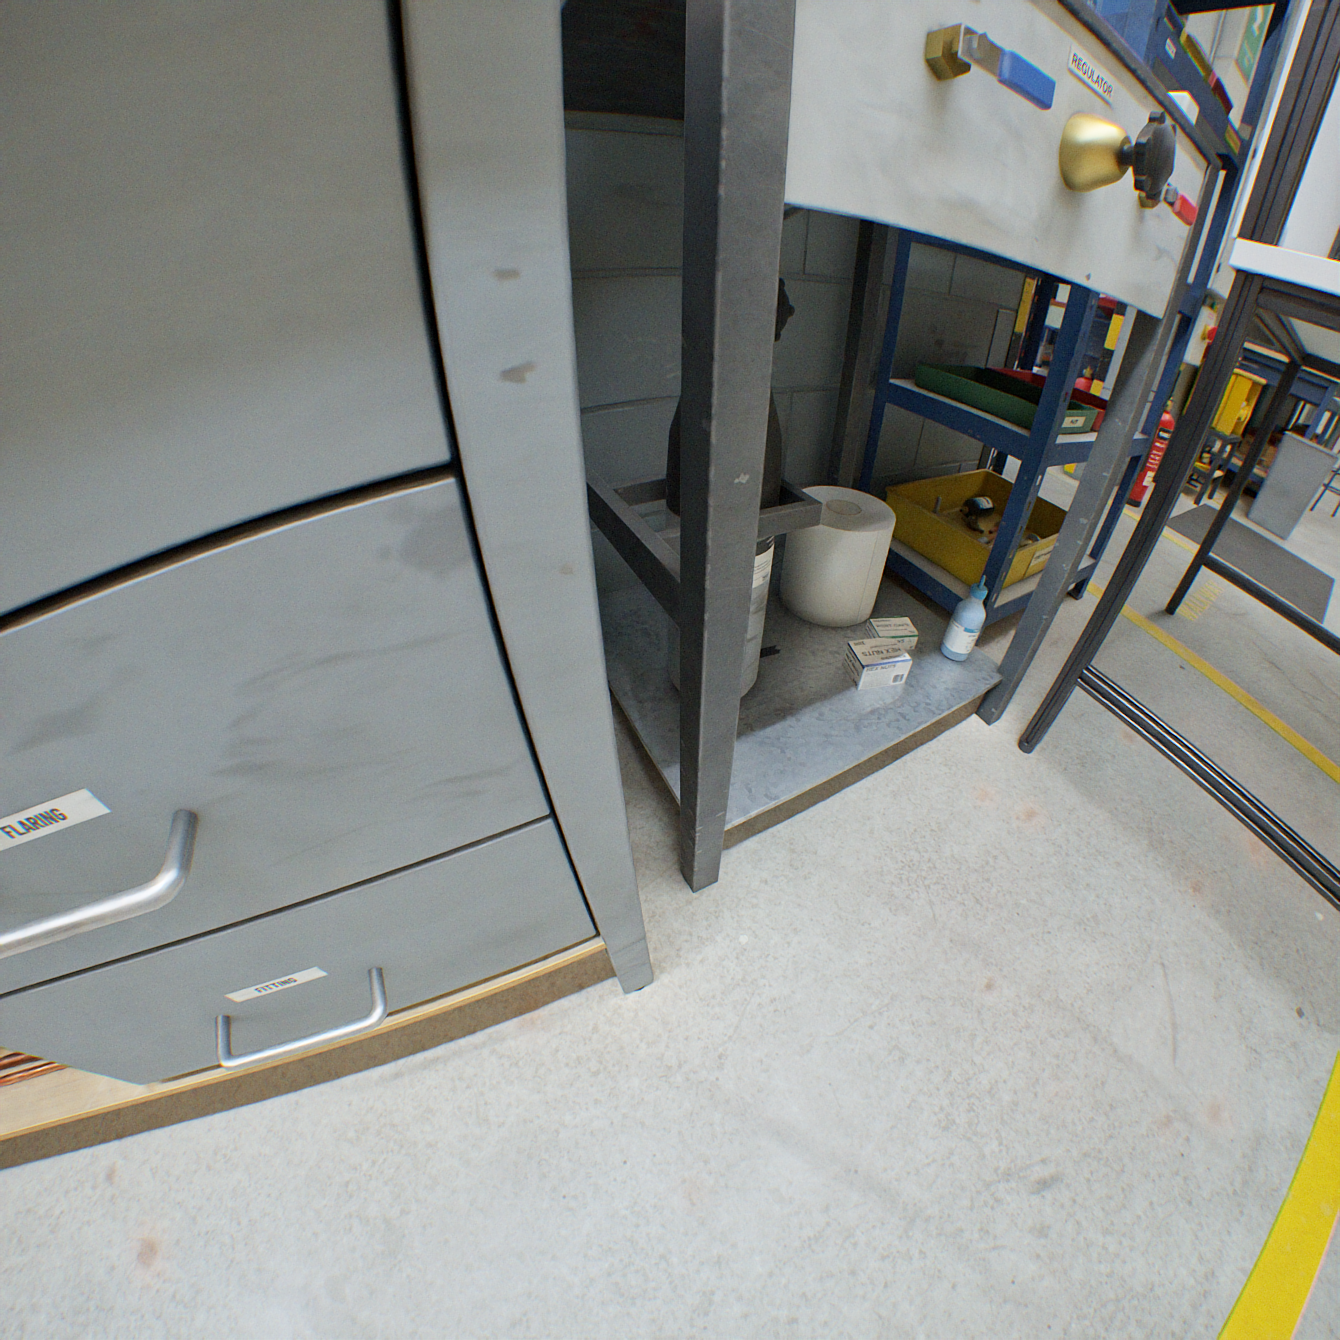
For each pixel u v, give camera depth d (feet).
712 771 1.632
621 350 2.574
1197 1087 1.342
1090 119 0.733
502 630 0.634
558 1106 1.515
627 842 1.072
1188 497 7.012
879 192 0.751
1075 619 3.887
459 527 0.537
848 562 2.784
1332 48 0.573
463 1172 1.296
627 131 1.846
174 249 0.249
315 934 0.805
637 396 2.787
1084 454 2.700
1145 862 2.198
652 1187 1.320
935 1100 1.511
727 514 1.056
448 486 0.504
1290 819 2.274
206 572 0.410
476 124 0.295
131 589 0.371
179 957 0.658
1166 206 1.064
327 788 0.641
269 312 0.320
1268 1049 1.369
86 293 0.227
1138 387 1.617
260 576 0.446
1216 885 2.033
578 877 1.189
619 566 3.455
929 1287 1.020
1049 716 2.582
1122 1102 1.376
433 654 0.613
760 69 0.533
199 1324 0.727
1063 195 0.901
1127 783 2.602
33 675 0.340
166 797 0.505
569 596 0.642
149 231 0.231
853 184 0.724
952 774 2.706
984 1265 1.045
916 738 2.907
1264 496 6.263
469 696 0.679
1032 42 0.616
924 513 3.558
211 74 0.190
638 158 1.949
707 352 0.839
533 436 0.499
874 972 1.923
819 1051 1.690
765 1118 1.507
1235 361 1.295
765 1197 1.295
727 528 1.078
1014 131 0.747
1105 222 1.009
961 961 1.929
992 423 2.665
